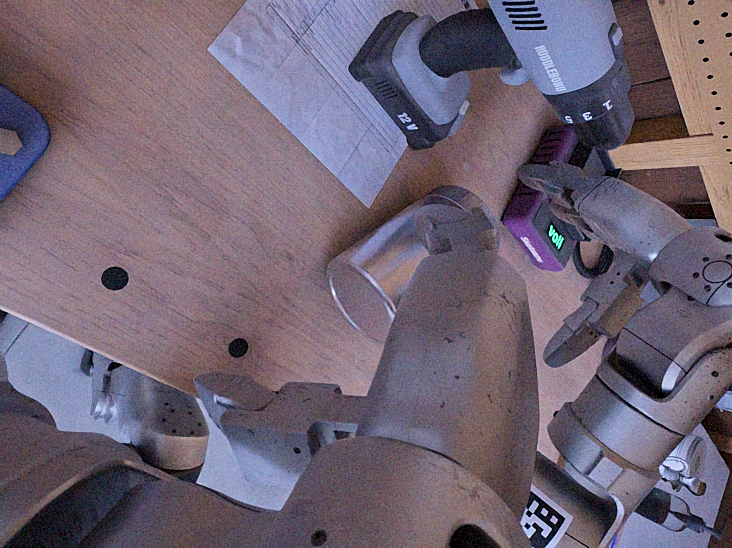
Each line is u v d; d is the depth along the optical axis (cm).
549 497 28.0
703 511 154.2
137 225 35.1
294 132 42.2
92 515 12.2
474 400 11.0
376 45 42.9
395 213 51.0
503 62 37.0
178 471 56.3
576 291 78.0
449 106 44.7
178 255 37.3
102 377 81.1
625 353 28.0
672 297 27.4
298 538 8.2
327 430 13.9
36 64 30.3
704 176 70.3
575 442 27.8
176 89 35.7
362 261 39.8
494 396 11.3
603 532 27.1
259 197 41.0
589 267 79.8
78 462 10.5
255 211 40.9
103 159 33.3
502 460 11.0
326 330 47.1
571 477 29.8
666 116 70.3
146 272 35.9
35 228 31.3
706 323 25.1
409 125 47.6
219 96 37.8
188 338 38.5
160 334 37.1
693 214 85.3
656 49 62.1
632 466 26.3
